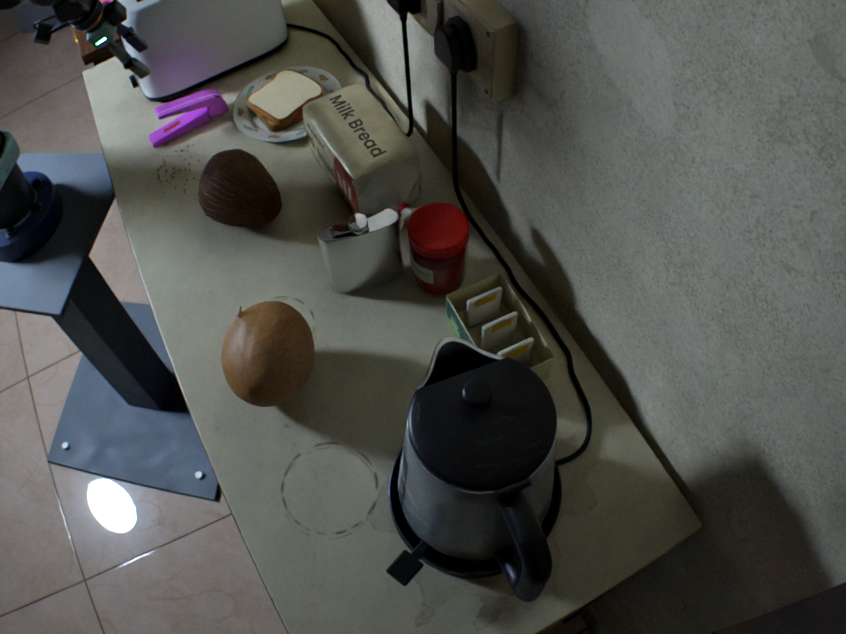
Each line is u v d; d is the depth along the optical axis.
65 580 1.475
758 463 0.589
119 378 1.550
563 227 0.767
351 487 0.758
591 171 0.658
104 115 1.089
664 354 0.678
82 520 1.556
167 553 1.516
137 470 1.610
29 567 1.488
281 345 0.733
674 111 0.501
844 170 0.367
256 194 0.883
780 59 0.375
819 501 0.516
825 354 0.451
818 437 0.491
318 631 0.677
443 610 0.685
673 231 0.575
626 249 0.662
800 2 0.337
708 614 0.816
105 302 1.374
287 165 1.001
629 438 0.772
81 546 1.521
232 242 0.934
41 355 1.799
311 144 0.959
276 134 1.022
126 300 1.880
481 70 0.705
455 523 0.600
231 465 0.774
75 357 1.792
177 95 1.086
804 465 0.521
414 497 0.622
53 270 1.070
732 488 0.650
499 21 0.647
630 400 0.795
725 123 0.453
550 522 0.708
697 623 0.861
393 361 0.835
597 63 0.563
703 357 0.612
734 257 0.511
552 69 0.634
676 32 0.454
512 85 0.716
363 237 0.798
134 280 1.913
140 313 1.840
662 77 0.494
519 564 0.641
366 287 0.882
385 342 0.848
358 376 0.826
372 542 0.725
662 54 0.480
